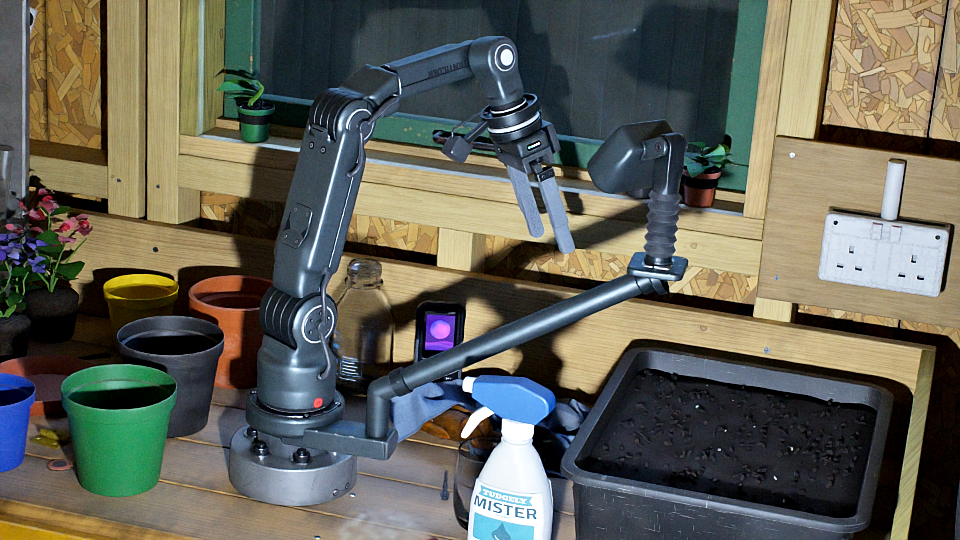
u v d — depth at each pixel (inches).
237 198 99.51
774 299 88.70
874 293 87.14
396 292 94.25
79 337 97.07
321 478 80.01
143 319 87.81
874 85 87.54
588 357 92.21
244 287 94.33
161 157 96.74
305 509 80.01
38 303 94.97
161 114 95.95
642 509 74.84
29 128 97.83
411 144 95.37
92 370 81.84
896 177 84.23
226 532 77.47
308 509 79.99
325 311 78.47
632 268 74.45
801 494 76.27
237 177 95.78
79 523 78.32
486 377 73.34
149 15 94.38
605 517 75.53
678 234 89.63
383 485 82.64
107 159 99.20
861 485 77.63
